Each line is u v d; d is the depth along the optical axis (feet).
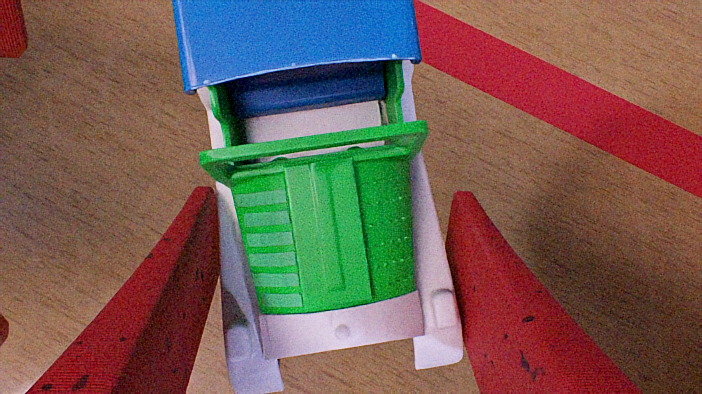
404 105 0.320
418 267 0.286
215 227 0.310
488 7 0.851
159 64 0.784
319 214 0.247
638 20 0.864
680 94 0.832
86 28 0.792
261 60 0.197
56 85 0.764
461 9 0.846
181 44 0.197
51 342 0.671
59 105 0.756
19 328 0.673
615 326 0.726
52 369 0.174
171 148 0.751
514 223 0.756
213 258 0.306
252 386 0.278
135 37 0.793
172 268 0.231
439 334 0.277
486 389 0.244
